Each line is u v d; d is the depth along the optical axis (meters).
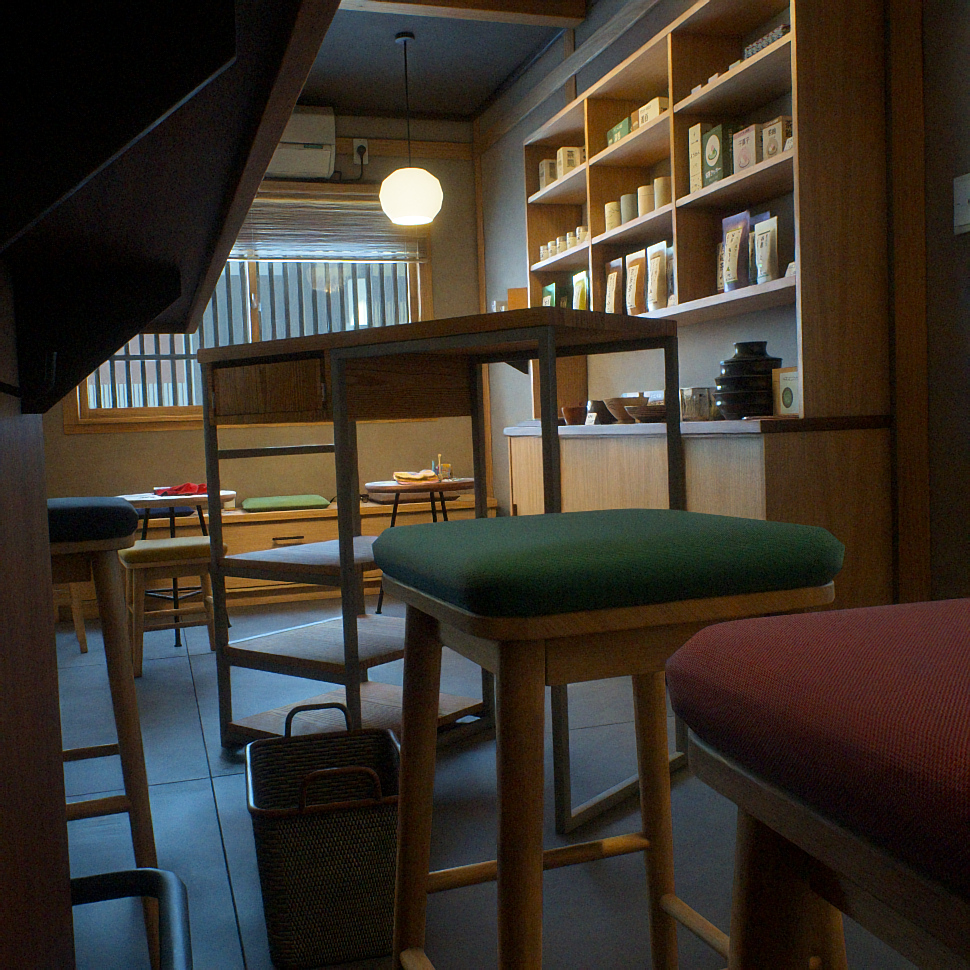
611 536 0.831
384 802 1.502
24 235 0.733
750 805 0.408
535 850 0.781
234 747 2.598
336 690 2.870
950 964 0.362
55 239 0.751
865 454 2.466
